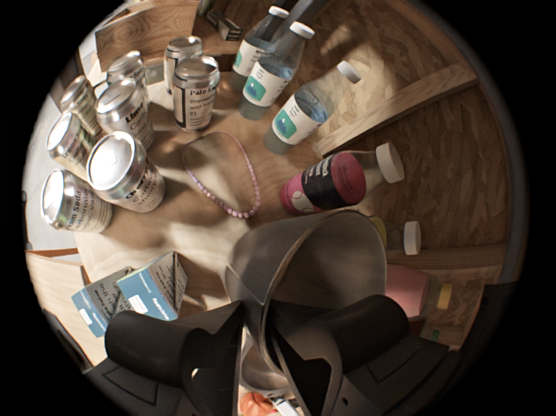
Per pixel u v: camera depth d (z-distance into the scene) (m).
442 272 0.196
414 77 0.156
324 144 0.371
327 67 0.309
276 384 0.168
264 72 0.167
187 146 0.215
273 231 0.097
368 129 0.260
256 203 0.249
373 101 0.275
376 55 0.189
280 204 0.279
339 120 0.382
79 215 0.066
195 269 0.196
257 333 0.051
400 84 0.195
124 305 0.089
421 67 0.124
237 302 0.070
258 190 0.263
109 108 0.068
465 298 0.153
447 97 0.116
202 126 0.211
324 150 0.380
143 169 0.100
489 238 0.100
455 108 0.112
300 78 0.398
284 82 0.187
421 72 0.133
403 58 0.144
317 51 0.293
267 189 0.272
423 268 0.248
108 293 0.074
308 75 0.370
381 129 0.298
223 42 0.278
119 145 0.078
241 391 0.164
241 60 0.196
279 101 0.324
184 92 0.129
